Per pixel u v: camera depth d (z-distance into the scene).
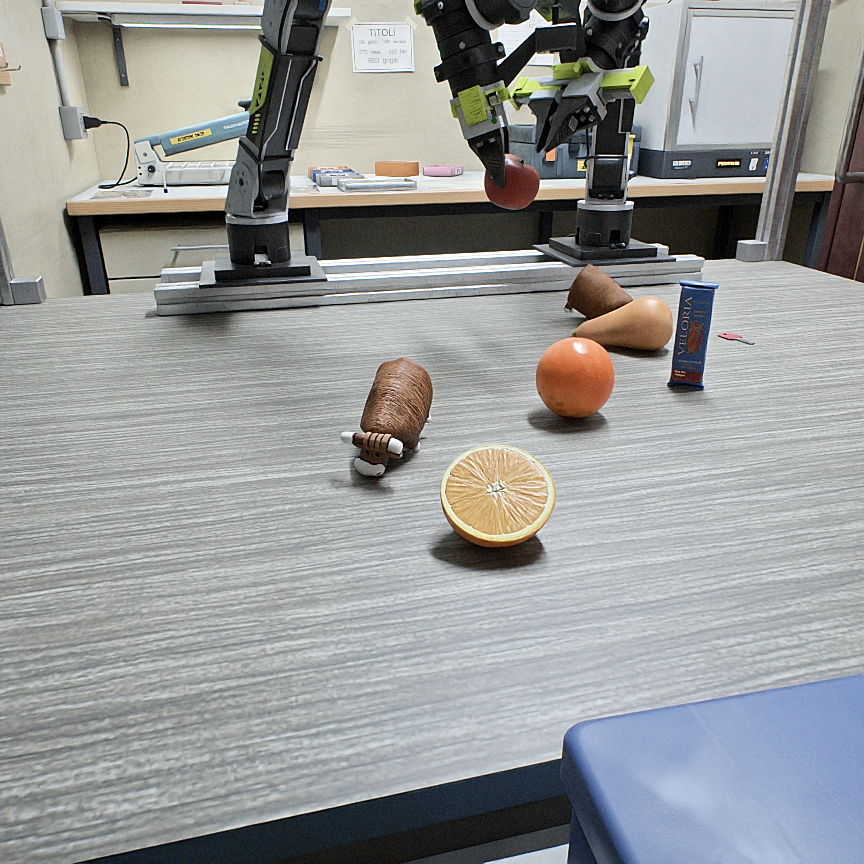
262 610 0.449
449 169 2.457
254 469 0.624
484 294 1.192
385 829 0.337
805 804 0.186
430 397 0.652
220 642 0.422
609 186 1.214
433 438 0.681
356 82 2.495
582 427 0.703
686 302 0.762
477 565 0.492
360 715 0.371
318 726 0.365
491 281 1.193
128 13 2.057
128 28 2.286
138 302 1.161
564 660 0.408
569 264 1.210
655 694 0.384
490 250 2.839
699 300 0.756
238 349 0.933
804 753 0.201
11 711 0.375
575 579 0.477
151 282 2.040
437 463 0.633
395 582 0.475
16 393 0.792
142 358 0.901
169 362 0.887
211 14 2.087
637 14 0.842
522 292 1.208
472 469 0.519
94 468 0.627
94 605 0.454
